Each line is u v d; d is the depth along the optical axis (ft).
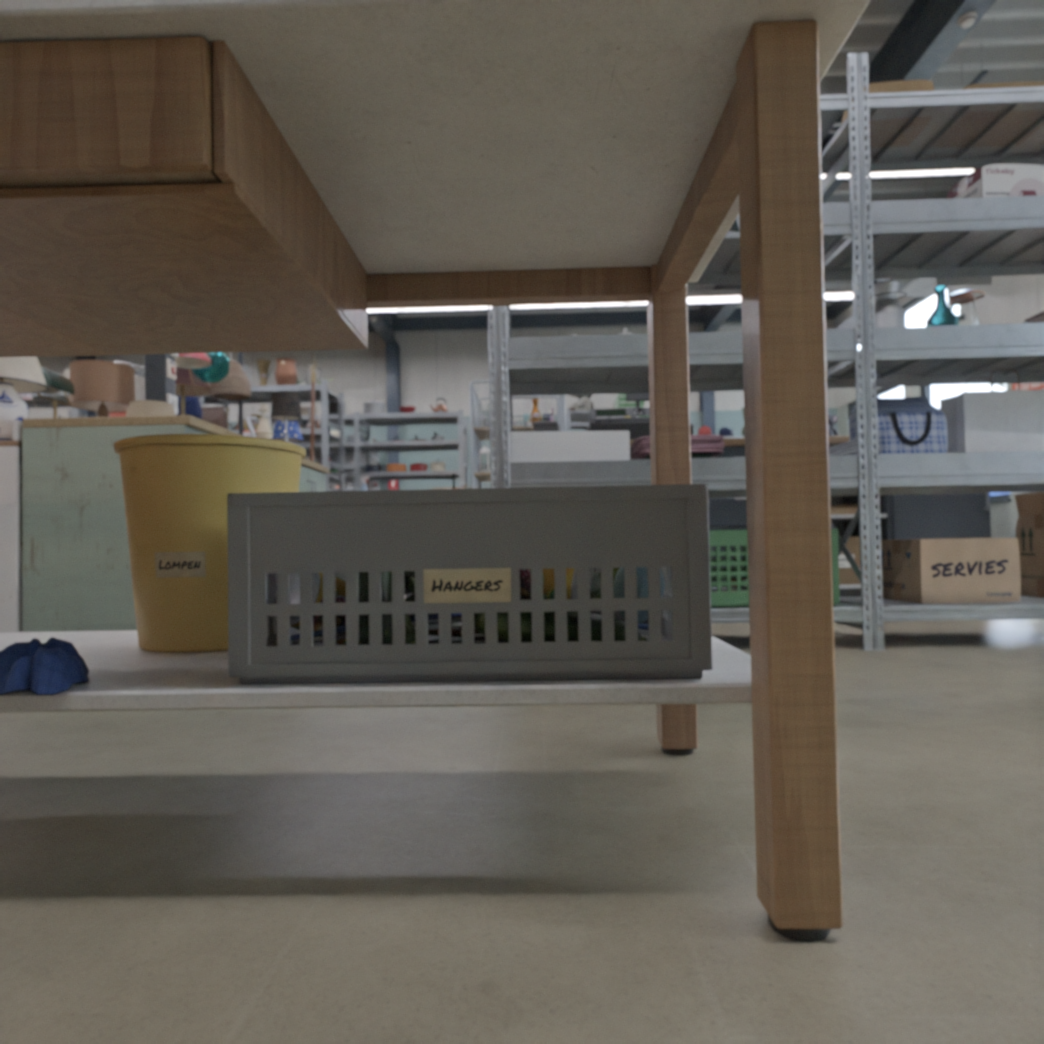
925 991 1.920
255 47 2.301
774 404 2.189
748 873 2.612
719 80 2.504
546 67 2.418
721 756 4.040
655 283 4.117
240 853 2.863
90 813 3.338
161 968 2.086
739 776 3.691
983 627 9.673
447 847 2.881
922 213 7.952
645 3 2.143
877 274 9.380
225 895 2.517
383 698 2.403
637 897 2.448
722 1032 1.771
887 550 8.802
